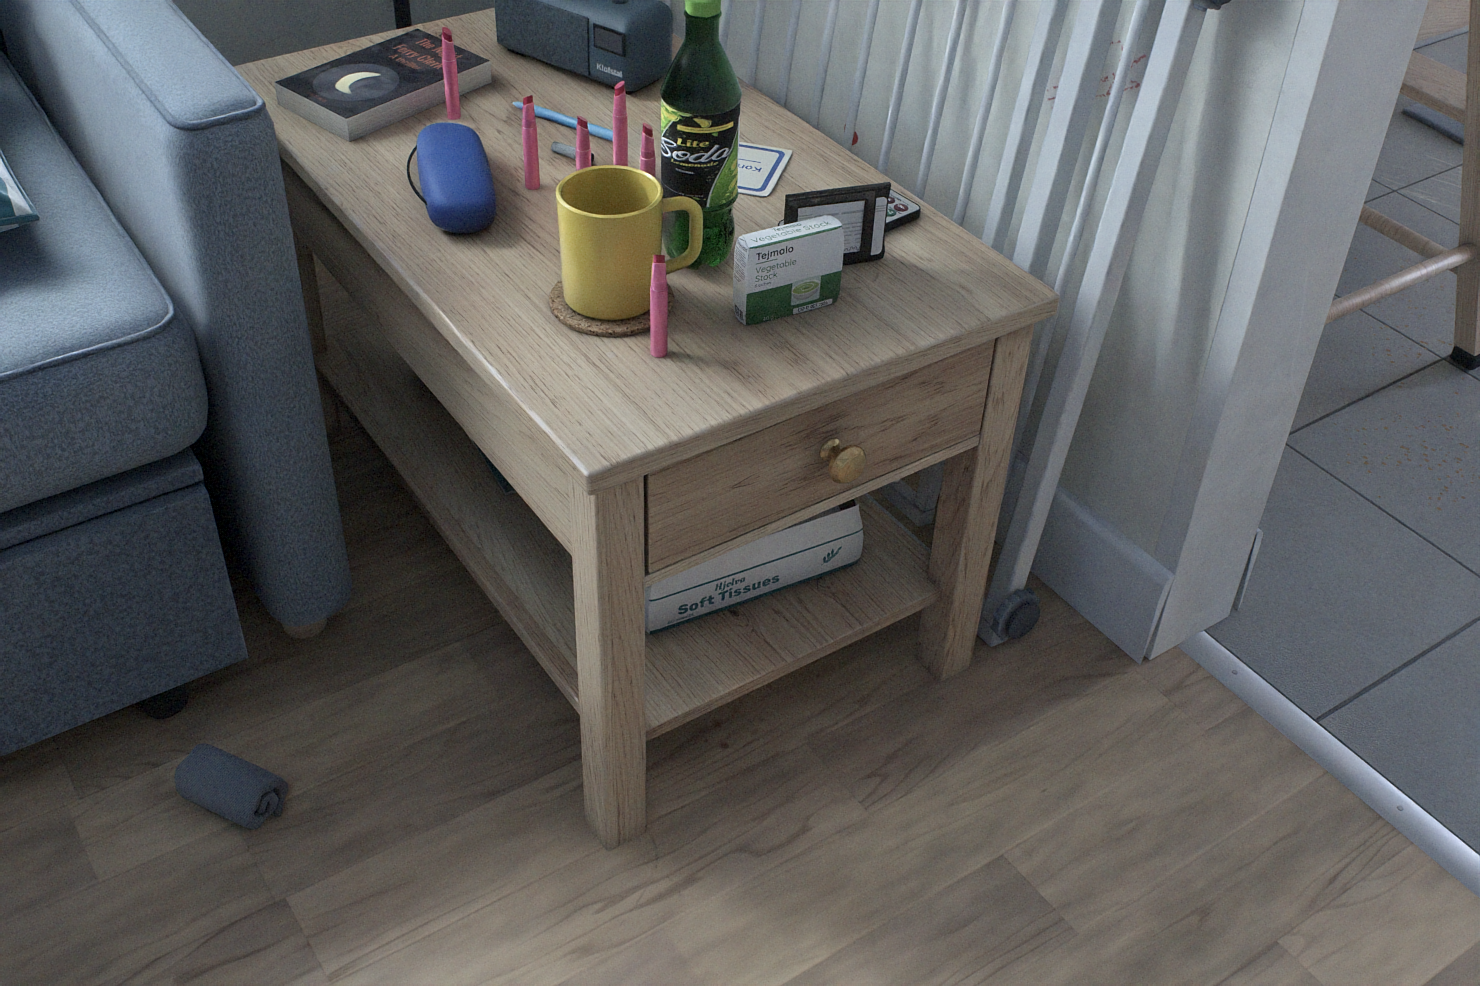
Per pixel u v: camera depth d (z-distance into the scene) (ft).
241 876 4.371
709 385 3.783
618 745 4.214
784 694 4.987
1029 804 4.671
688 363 3.852
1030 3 4.582
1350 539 5.674
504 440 4.071
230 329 4.128
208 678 4.952
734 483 3.877
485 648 5.100
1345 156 4.103
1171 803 4.691
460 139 4.465
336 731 4.801
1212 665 5.137
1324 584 5.479
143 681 4.544
